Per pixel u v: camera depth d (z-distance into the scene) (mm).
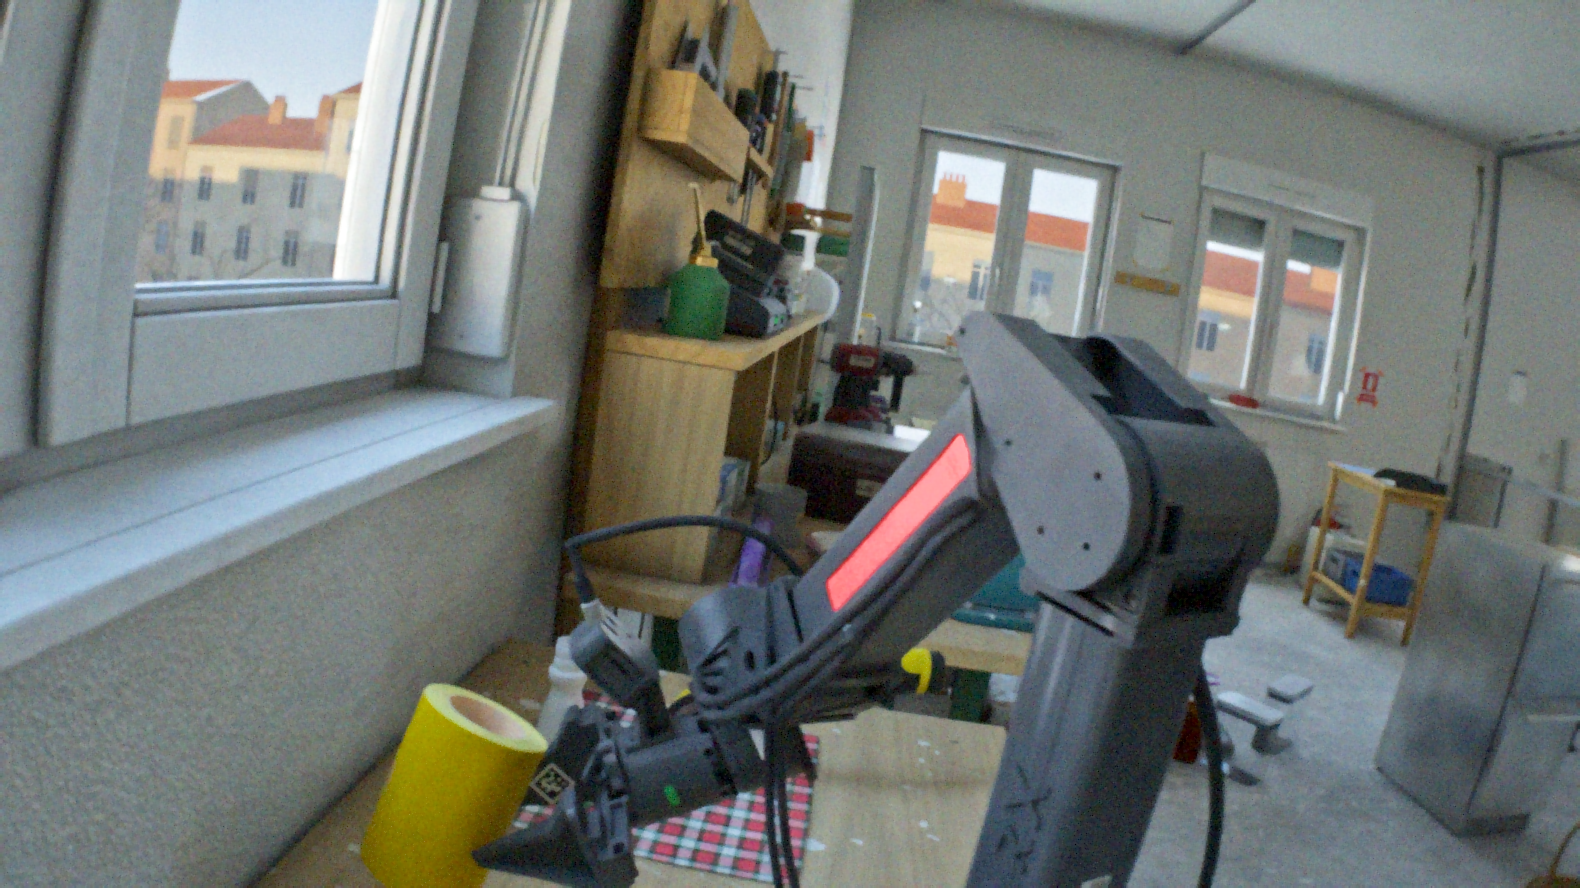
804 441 1698
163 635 495
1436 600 2812
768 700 431
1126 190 5675
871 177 3182
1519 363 5520
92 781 426
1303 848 2397
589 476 1346
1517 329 5493
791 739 572
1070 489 332
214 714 554
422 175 928
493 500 1059
